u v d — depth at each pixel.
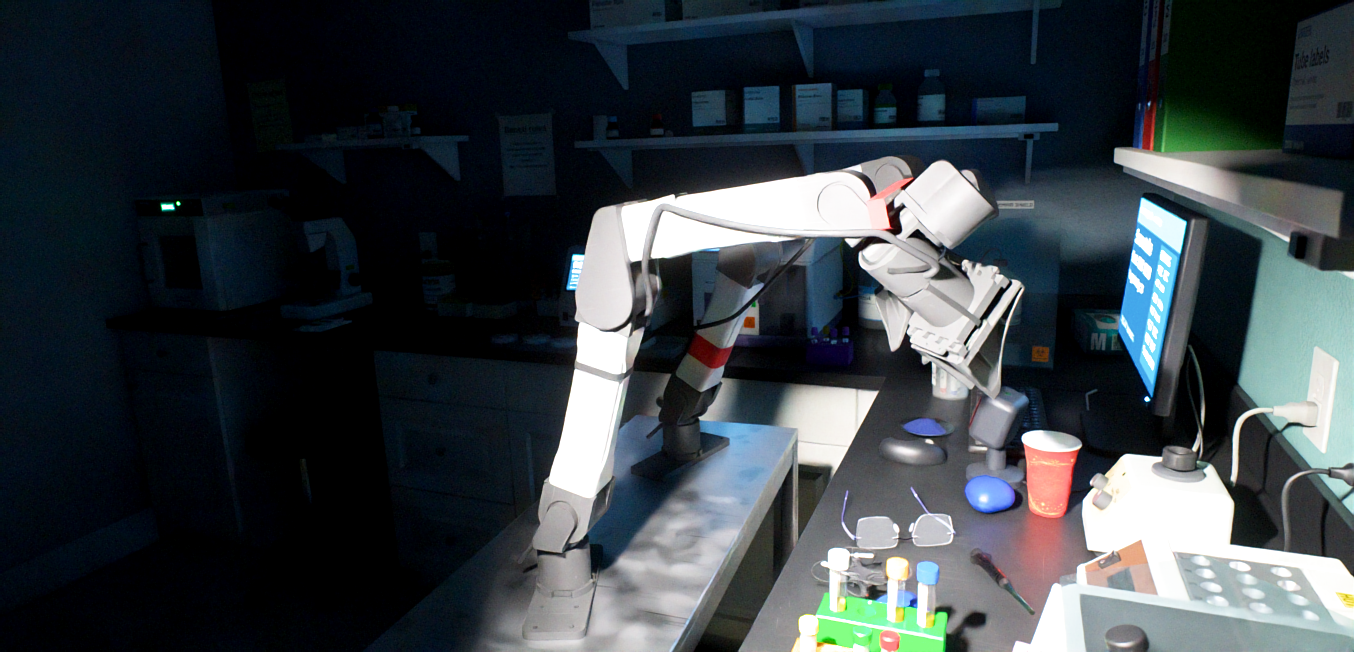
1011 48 2.210
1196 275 1.153
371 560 2.975
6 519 2.708
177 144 3.199
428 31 2.925
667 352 2.114
